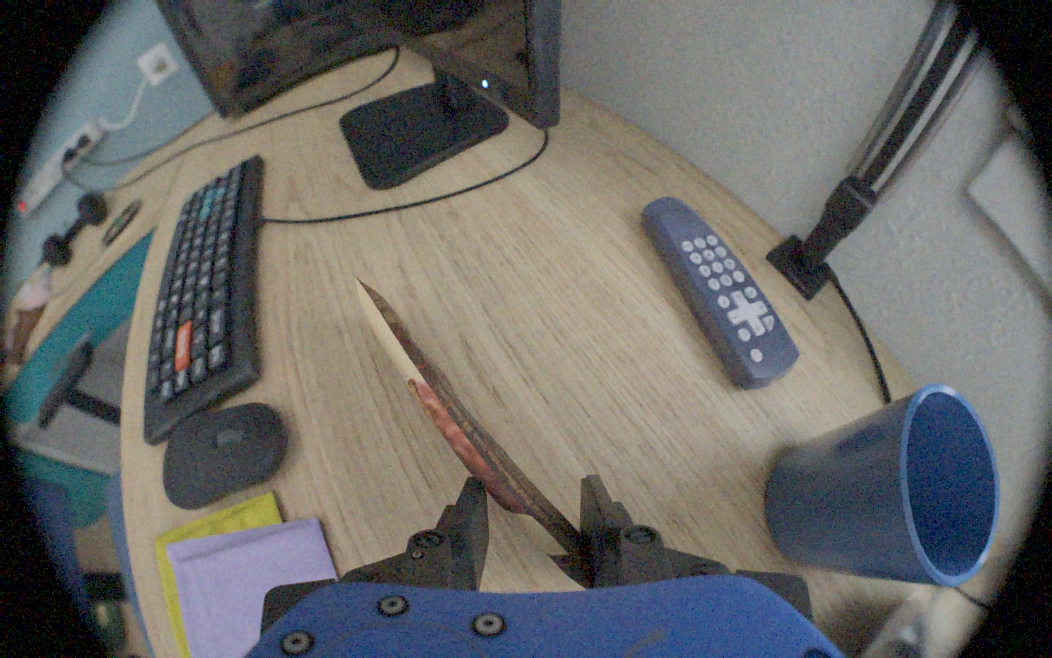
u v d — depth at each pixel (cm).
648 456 17.0
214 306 20.5
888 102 10.3
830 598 11.7
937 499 8.5
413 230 25.6
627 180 27.7
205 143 43.8
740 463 16.3
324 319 21.9
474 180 28.3
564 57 35.5
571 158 29.5
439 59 19.1
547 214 25.7
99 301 34.5
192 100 50.9
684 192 26.9
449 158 30.2
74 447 46.3
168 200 35.0
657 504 15.7
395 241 25.1
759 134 21.6
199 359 18.0
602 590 5.5
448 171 29.2
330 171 31.2
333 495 16.2
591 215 25.6
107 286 34.6
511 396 18.9
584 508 11.7
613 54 29.2
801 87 16.3
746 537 14.3
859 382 17.9
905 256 15.3
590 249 23.9
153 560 12.7
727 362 18.2
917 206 13.1
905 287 16.1
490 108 33.1
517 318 21.3
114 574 29.8
